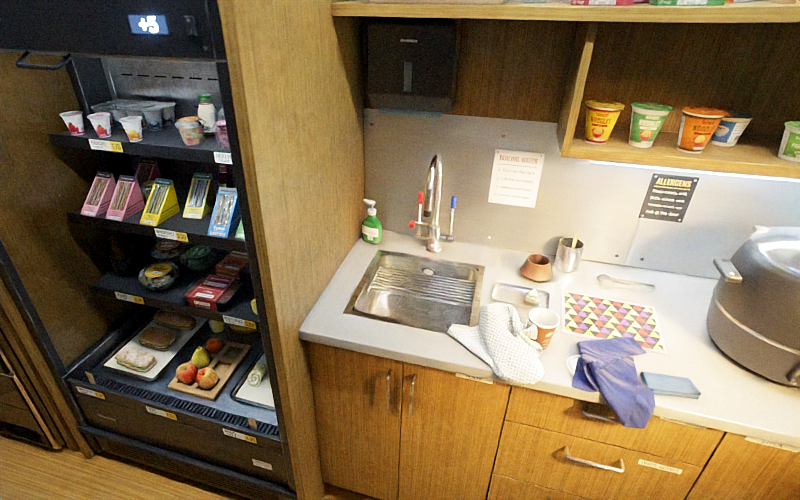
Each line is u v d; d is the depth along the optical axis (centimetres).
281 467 154.9
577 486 132.4
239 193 99.5
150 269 170.8
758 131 125.7
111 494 178.4
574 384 110.3
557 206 152.8
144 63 159.0
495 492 145.0
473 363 116.7
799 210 132.6
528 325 118.7
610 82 130.0
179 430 163.0
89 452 190.2
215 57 85.2
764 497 114.4
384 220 175.3
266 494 167.9
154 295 167.4
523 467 135.2
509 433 129.6
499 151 148.8
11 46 98.1
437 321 156.3
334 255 148.4
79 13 89.2
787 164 108.5
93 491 179.5
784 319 101.6
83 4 88.0
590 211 150.3
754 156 113.5
